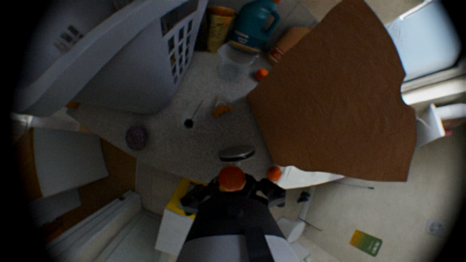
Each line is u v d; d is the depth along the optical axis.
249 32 0.254
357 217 0.502
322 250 0.592
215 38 0.241
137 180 0.710
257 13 0.177
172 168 0.230
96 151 0.409
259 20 0.200
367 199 0.506
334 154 0.131
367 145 0.070
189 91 0.275
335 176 0.547
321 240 0.747
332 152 0.134
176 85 0.240
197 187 0.131
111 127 0.153
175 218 0.271
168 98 0.221
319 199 1.303
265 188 0.144
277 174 0.300
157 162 0.215
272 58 0.372
